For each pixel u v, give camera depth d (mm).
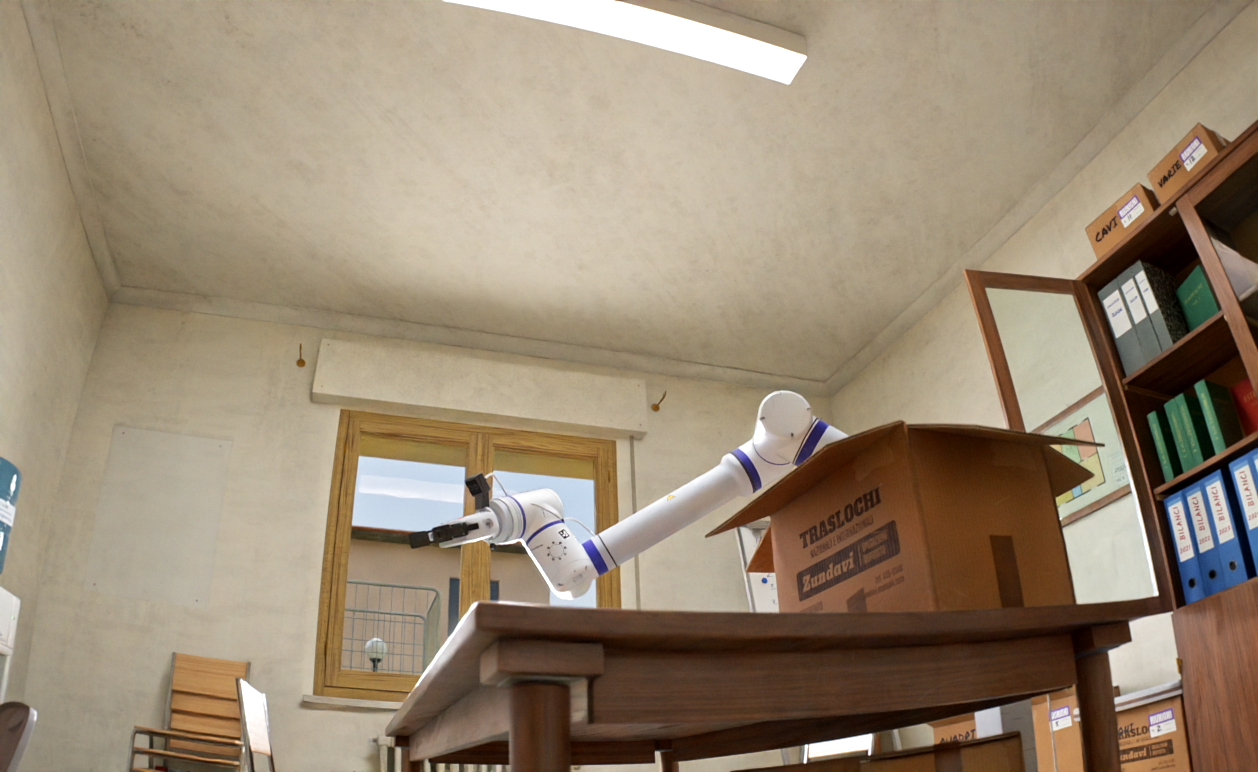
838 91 2684
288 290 3643
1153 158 2508
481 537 1558
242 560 3211
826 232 3420
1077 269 2918
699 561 3949
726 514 4123
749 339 4217
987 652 904
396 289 3693
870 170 3059
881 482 1102
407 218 3242
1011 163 2986
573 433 4045
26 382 2578
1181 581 1966
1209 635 1752
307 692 3059
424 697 1149
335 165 2924
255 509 3332
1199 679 1750
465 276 3631
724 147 2947
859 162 3018
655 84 2659
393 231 3312
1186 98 2322
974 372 3510
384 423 3725
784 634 757
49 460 2894
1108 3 2188
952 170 3043
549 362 4189
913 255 3571
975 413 3473
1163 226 2144
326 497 3473
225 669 2883
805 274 3702
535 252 3496
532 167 3015
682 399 4361
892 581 1043
